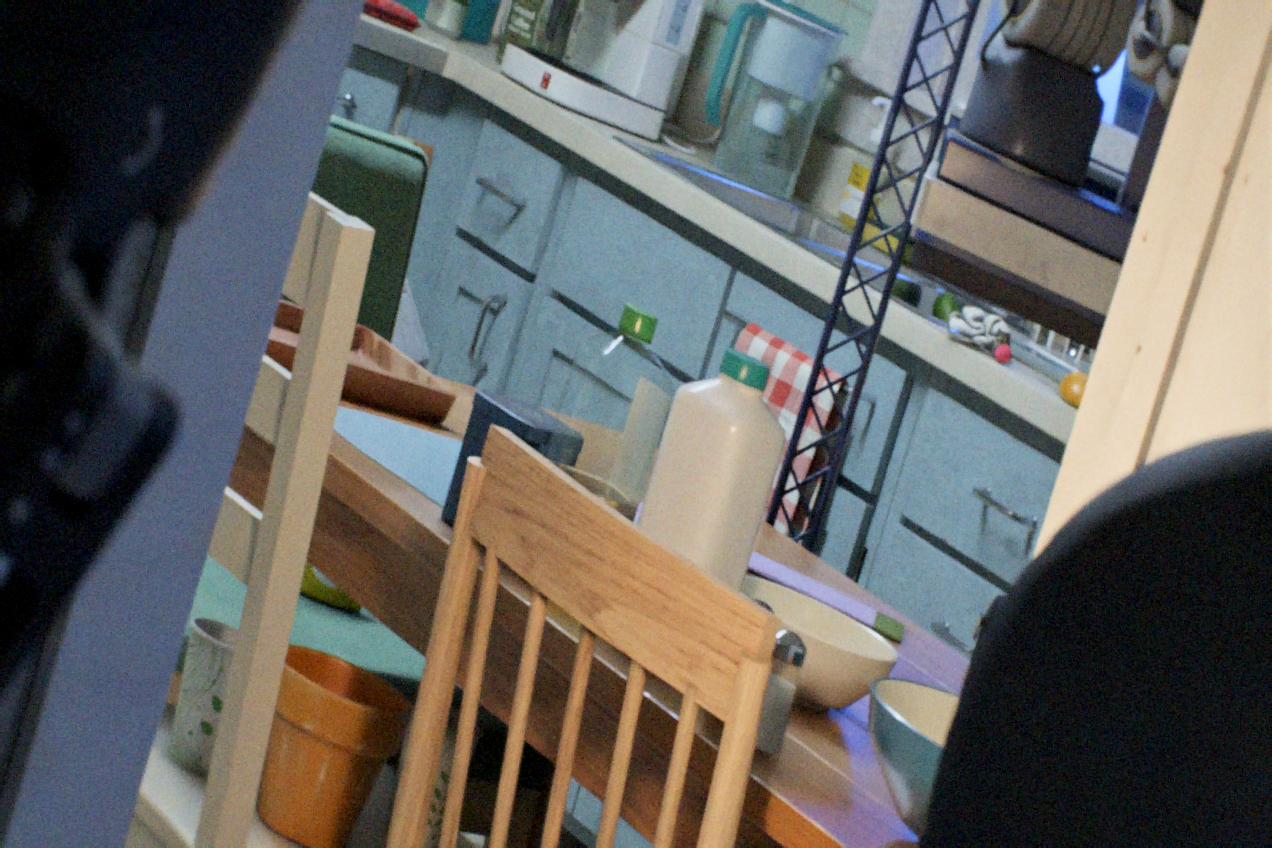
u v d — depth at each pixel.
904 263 5.903
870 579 5.215
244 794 3.365
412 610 3.500
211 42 0.662
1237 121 2.607
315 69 2.046
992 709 1.002
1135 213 4.028
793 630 3.306
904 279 5.690
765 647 2.867
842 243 5.977
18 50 0.647
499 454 3.108
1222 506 0.978
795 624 3.462
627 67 5.986
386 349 4.000
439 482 3.600
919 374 5.202
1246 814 0.944
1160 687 0.961
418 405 3.866
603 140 5.732
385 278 4.425
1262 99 2.608
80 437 0.633
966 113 3.899
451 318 5.993
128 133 0.656
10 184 0.658
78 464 0.635
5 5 0.647
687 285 5.567
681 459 3.220
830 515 5.266
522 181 5.900
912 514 5.145
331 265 3.279
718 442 3.199
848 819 3.023
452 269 6.001
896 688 3.119
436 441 3.793
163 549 2.070
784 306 5.401
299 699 3.487
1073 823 0.971
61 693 2.054
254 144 2.035
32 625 0.646
